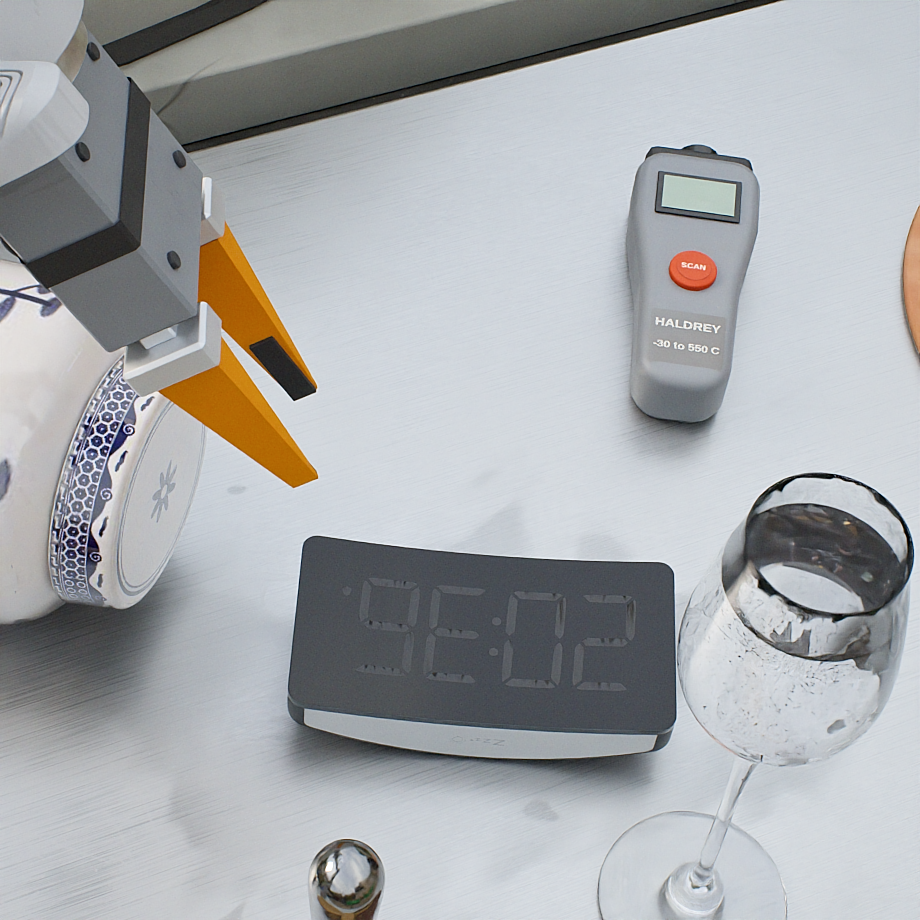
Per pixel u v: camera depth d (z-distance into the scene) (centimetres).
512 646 89.1
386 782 88.5
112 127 69.9
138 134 71.4
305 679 86.9
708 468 98.5
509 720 87.1
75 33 66.6
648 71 112.5
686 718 91.1
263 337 79.5
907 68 114.0
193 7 111.2
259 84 112.7
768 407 100.7
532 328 102.4
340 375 100.0
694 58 113.3
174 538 90.1
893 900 87.1
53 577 83.9
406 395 99.6
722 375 97.5
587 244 105.6
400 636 88.8
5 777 87.5
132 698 89.9
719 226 102.3
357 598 89.6
